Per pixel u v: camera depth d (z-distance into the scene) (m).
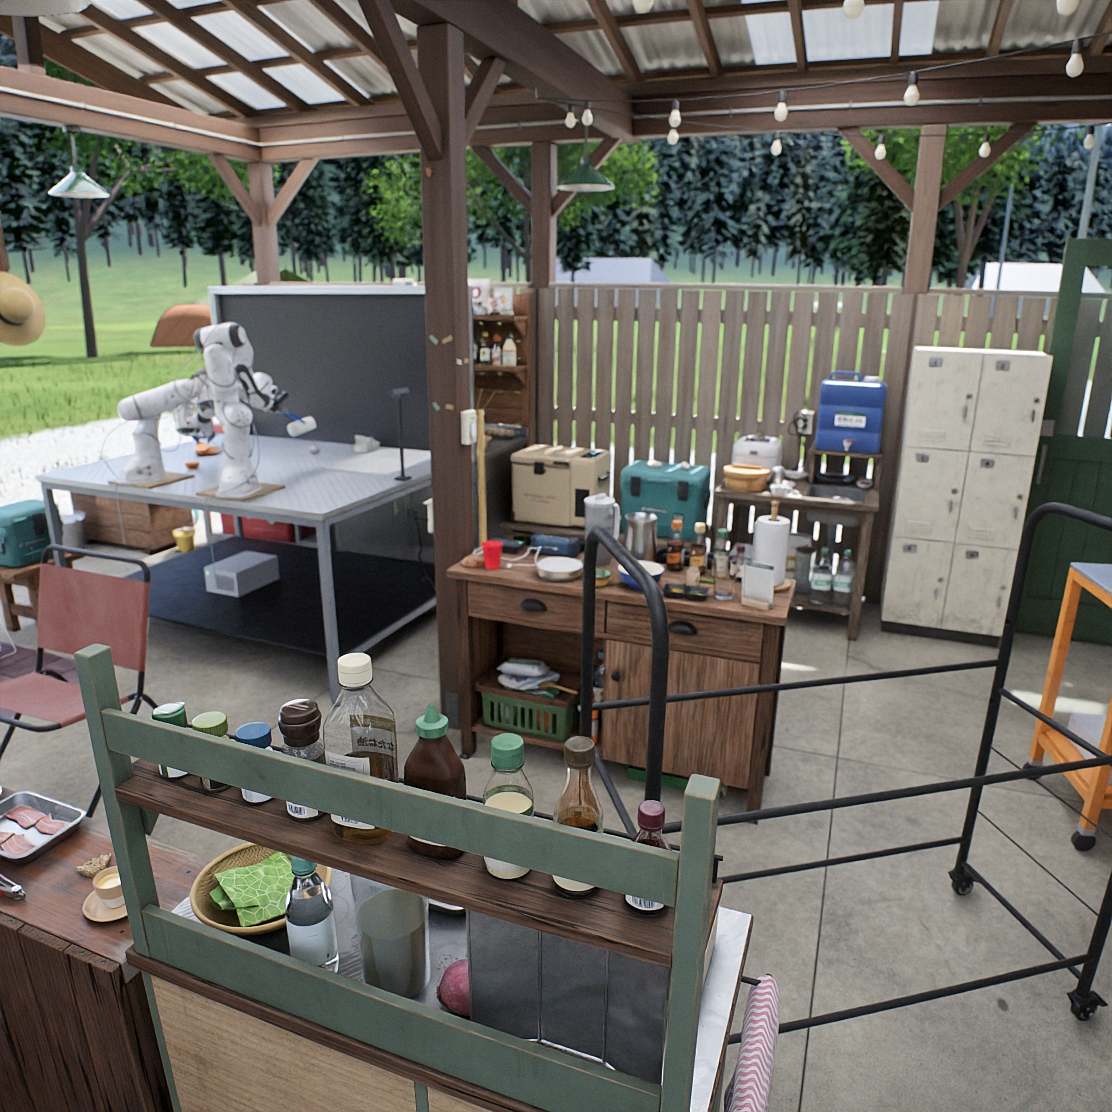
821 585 4.265
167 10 4.117
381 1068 1.061
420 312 4.274
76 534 5.458
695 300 4.618
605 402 4.982
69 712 2.609
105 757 1.075
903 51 4.070
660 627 1.371
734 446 4.452
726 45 4.185
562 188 4.155
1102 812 2.819
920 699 3.633
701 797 0.758
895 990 2.091
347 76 4.918
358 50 4.527
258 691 3.655
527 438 5.170
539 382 5.100
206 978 1.142
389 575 4.481
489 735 3.320
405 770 0.947
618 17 4.000
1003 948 2.224
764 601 2.595
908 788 1.612
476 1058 0.980
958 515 4.023
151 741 1.032
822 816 2.813
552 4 3.981
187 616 3.891
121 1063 1.324
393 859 0.963
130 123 4.412
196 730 1.057
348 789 0.925
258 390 3.675
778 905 2.397
